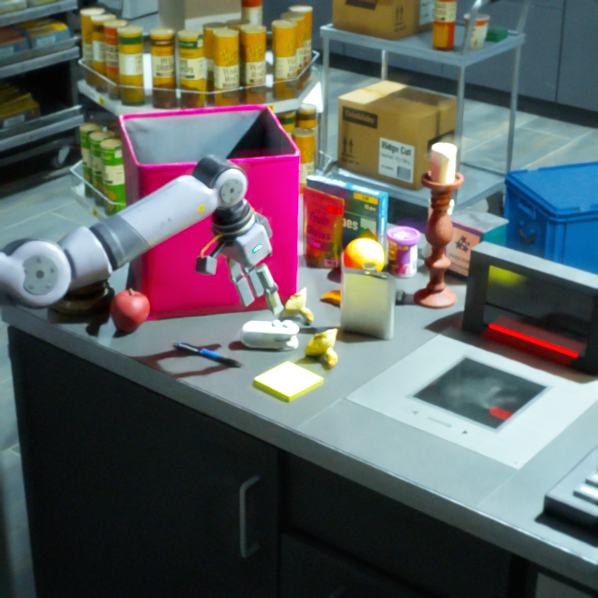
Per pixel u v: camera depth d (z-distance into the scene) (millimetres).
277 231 2138
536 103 6132
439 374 2005
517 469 1767
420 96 4795
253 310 2203
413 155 4633
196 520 2075
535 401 1932
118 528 2230
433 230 2166
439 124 4669
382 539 1839
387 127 4670
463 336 2121
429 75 6425
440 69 6347
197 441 2003
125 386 2074
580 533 1634
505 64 6099
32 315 2183
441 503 1717
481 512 1678
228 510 2012
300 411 1903
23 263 1706
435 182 2134
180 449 2038
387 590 1839
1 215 4975
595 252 4321
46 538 2398
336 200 2303
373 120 4703
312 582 1941
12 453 3461
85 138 4118
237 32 3786
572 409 1912
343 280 2095
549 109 6098
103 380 2107
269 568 1997
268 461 1910
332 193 2420
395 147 4676
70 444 2235
